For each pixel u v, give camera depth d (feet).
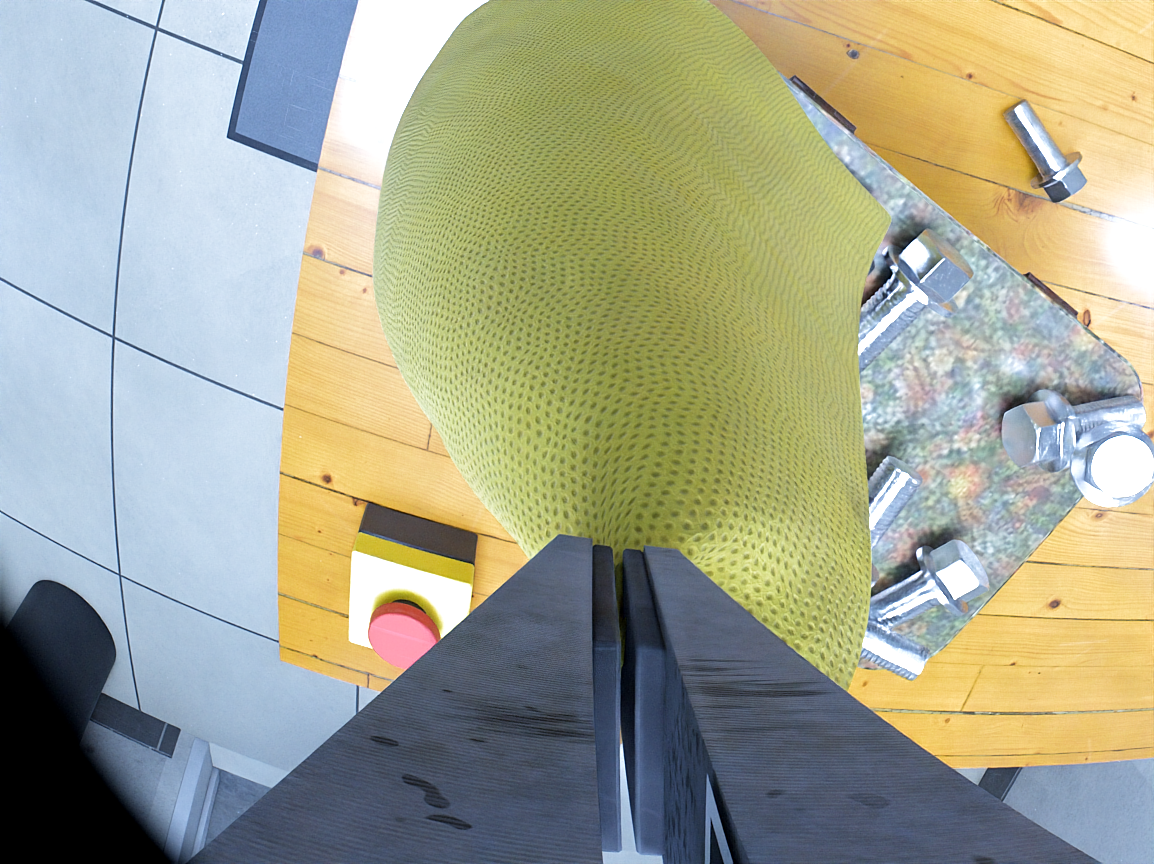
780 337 0.532
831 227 0.895
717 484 0.329
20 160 2.761
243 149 3.255
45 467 2.896
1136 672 2.153
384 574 1.307
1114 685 2.136
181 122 3.119
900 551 1.184
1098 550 2.027
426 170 0.627
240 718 3.416
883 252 1.061
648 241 0.513
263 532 3.443
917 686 1.926
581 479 0.328
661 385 0.376
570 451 0.343
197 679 3.304
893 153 1.709
